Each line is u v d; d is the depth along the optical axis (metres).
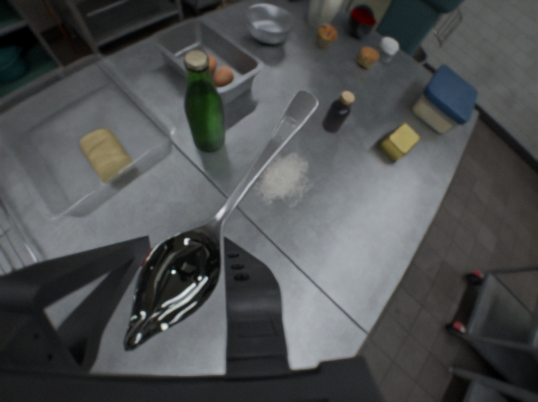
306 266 0.407
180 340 0.330
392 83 0.663
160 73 0.524
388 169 0.526
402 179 0.522
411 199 0.505
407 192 0.510
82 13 1.512
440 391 1.132
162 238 0.383
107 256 0.097
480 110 2.137
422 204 0.505
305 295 0.387
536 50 1.524
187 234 0.138
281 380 0.055
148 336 0.108
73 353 0.082
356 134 0.551
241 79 0.469
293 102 0.167
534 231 1.737
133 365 0.305
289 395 0.051
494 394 0.984
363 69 0.663
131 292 0.343
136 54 0.537
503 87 1.862
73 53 1.622
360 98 0.606
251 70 0.528
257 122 0.513
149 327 0.114
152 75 0.518
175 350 0.323
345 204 0.469
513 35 1.575
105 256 0.096
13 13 1.056
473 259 1.508
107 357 0.302
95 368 0.293
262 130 0.506
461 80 0.600
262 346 0.062
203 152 0.460
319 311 0.381
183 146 0.458
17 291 0.060
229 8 0.677
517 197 1.853
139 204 0.398
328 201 0.465
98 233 0.367
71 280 0.076
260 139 0.496
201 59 0.286
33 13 1.421
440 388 1.139
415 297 1.330
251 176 0.147
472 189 1.769
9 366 0.051
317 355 0.353
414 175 0.534
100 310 0.094
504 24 1.573
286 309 0.373
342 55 0.672
